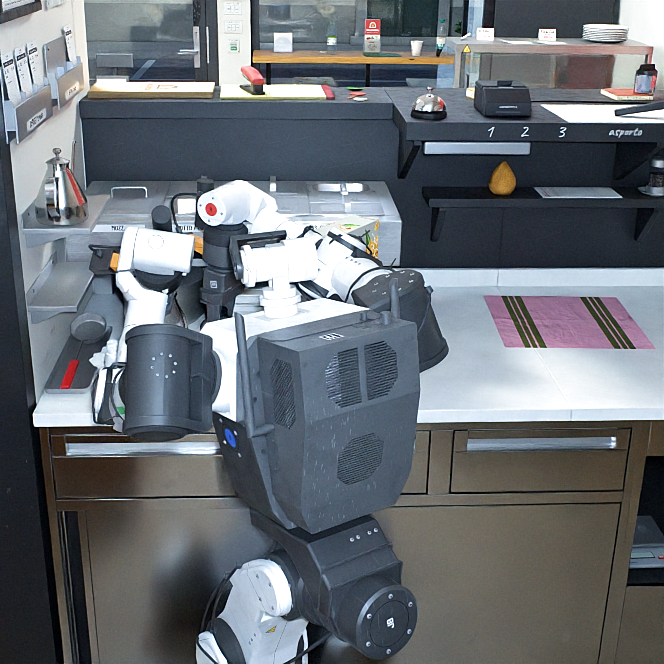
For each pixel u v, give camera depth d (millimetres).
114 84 2702
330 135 2627
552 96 2729
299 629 1781
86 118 2556
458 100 2637
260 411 1429
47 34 2215
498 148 2365
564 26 4988
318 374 1336
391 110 2589
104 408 1586
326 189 2630
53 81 2192
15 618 2201
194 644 2325
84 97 2595
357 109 2583
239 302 2414
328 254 1838
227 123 2601
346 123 2617
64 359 2272
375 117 2593
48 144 2222
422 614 2280
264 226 1907
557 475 2161
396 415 1431
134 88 2639
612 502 2201
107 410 1583
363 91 2757
